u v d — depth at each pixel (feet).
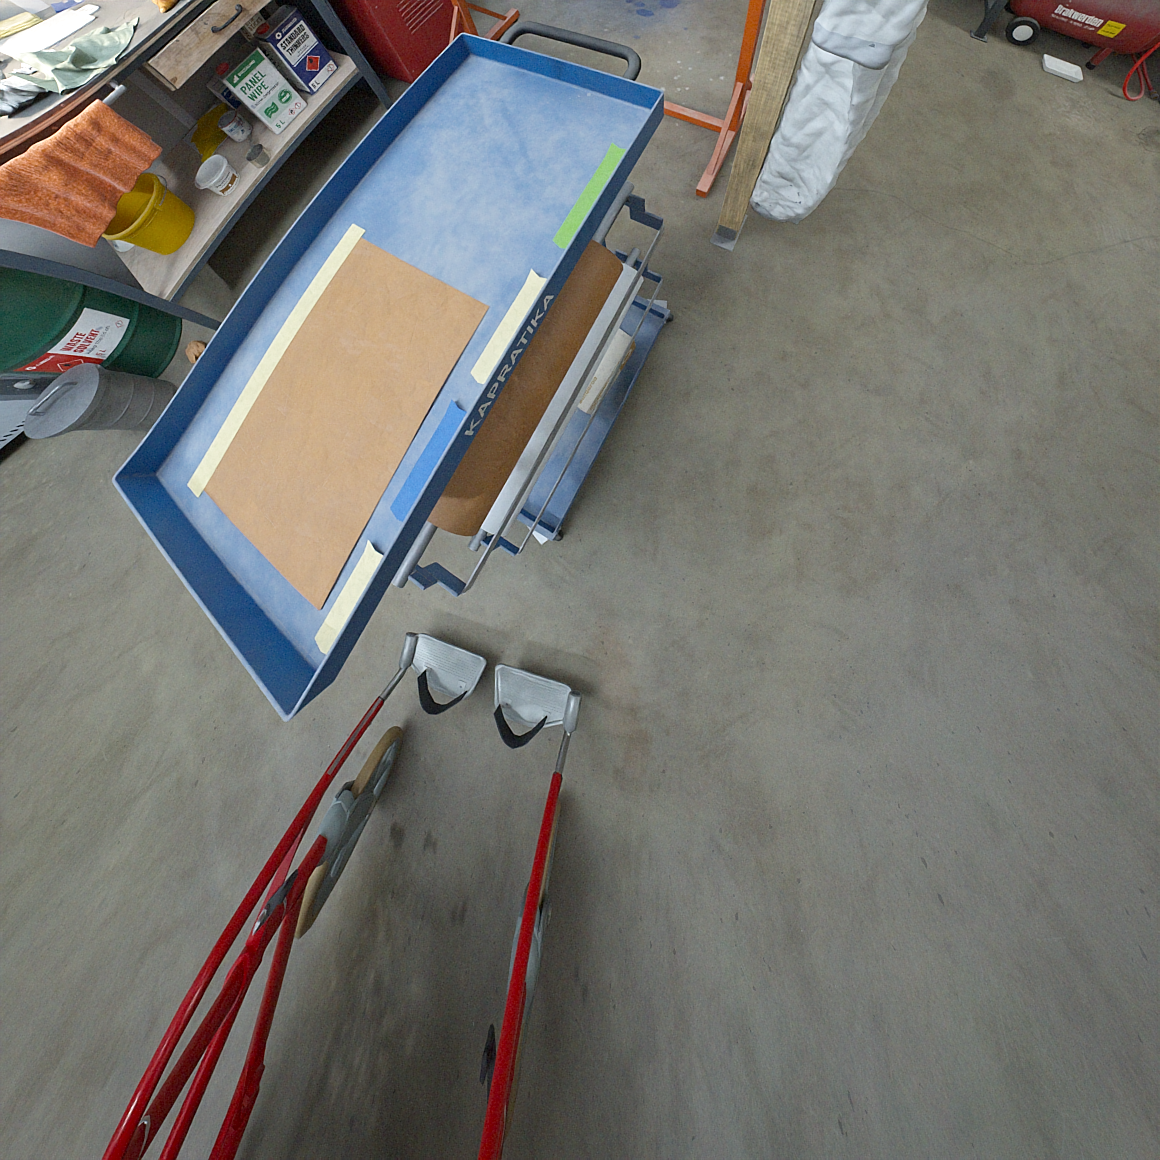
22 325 3.245
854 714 2.661
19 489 3.944
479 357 1.380
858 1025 2.196
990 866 2.350
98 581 3.457
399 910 2.443
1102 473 3.225
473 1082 2.234
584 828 2.497
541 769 2.652
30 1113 2.444
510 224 1.605
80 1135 2.391
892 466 3.559
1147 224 4.333
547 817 2.055
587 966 2.298
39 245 3.988
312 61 4.854
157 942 2.554
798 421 3.856
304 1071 2.320
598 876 2.408
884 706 2.665
